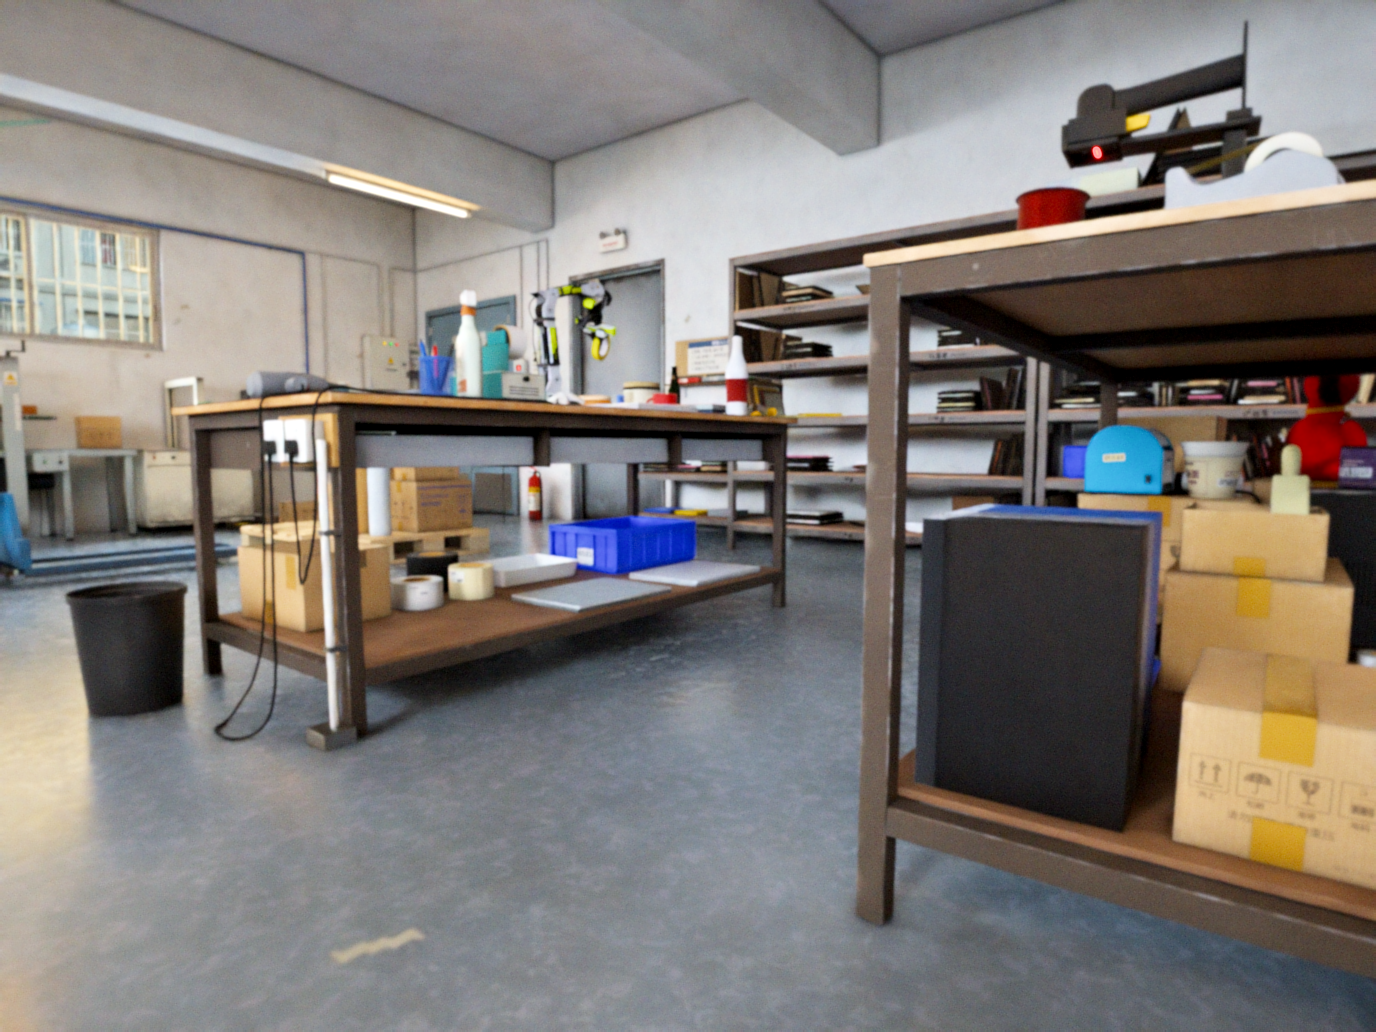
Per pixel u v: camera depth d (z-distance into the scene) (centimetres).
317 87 514.3
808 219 535.8
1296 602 130.7
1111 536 88.8
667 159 605.8
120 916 103.0
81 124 580.0
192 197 645.8
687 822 132.2
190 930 100.4
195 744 165.5
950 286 91.0
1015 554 95.4
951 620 100.8
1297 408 316.7
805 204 536.3
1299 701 84.8
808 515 475.1
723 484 596.3
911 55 483.0
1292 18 365.9
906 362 97.8
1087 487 193.4
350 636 168.2
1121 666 89.1
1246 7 376.8
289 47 477.0
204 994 88.3
